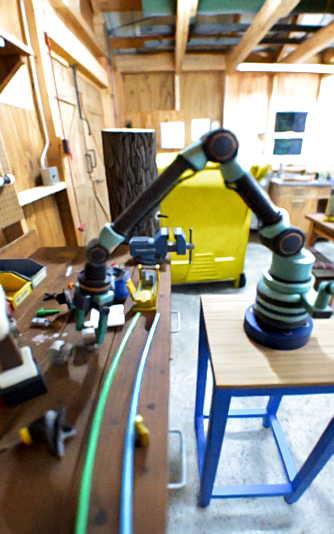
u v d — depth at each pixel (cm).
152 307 74.9
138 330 66.9
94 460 38.2
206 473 77.8
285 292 58.6
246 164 44.8
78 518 30.5
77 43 174.8
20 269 95.8
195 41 245.2
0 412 45.6
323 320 73.5
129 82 324.0
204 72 317.0
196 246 219.0
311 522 87.8
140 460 38.1
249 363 59.9
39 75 131.1
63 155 152.1
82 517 30.6
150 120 337.8
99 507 32.4
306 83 319.4
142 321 70.3
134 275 95.4
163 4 177.6
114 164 114.6
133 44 288.5
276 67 267.3
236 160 43.9
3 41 70.5
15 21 115.1
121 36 280.0
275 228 51.7
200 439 108.2
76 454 38.9
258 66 267.2
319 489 97.9
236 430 123.8
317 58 301.6
